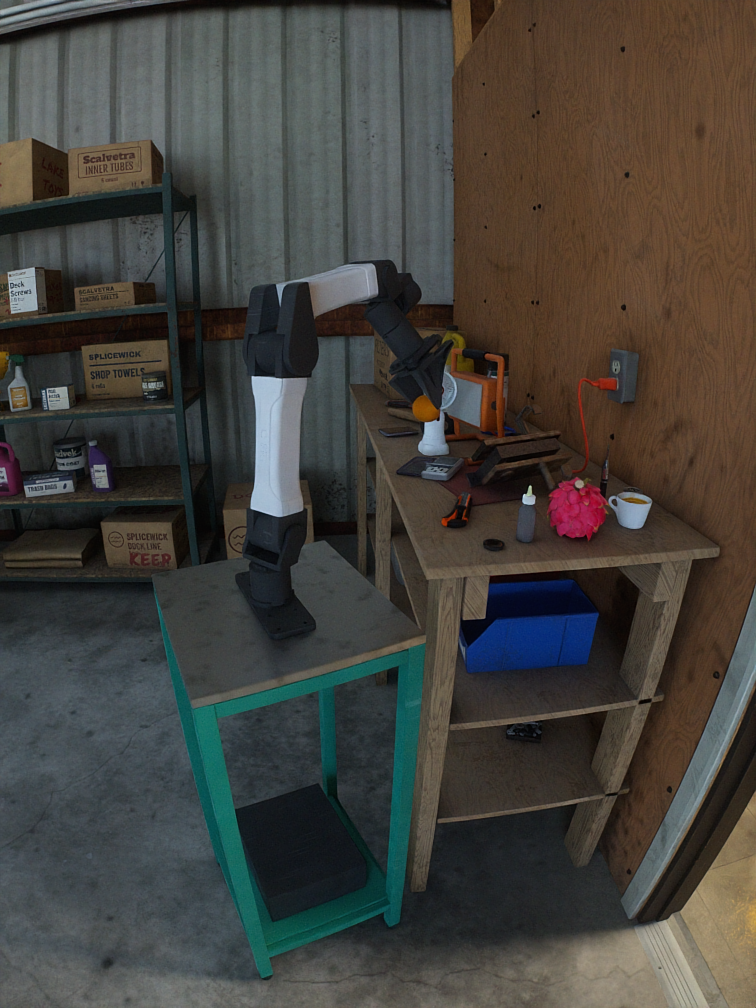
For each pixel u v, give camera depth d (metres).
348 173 2.597
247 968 0.937
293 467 0.791
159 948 0.965
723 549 0.823
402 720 0.808
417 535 0.903
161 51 2.281
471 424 1.316
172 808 1.368
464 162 2.209
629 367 1.077
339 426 3.013
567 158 1.271
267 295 0.736
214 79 2.359
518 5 1.373
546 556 0.816
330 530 3.207
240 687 0.653
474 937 0.998
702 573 0.881
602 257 1.175
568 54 1.147
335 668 0.707
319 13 2.262
